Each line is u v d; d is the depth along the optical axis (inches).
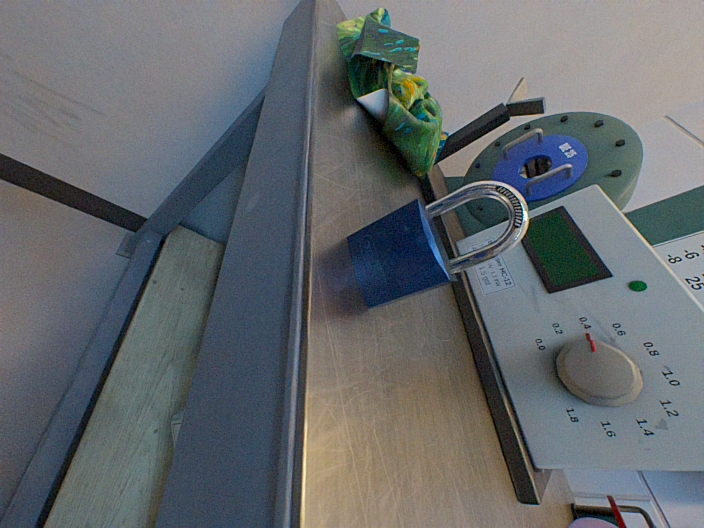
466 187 4.24
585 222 10.15
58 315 25.51
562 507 13.56
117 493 19.27
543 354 9.31
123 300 24.46
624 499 17.73
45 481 17.41
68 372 24.65
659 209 12.07
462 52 19.68
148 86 20.12
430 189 15.02
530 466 8.20
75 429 19.27
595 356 7.69
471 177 21.65
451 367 7.55
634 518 17.19
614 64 21.10
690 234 11.13
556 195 16.96
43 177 25.96
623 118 25.15
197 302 29.19
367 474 3.30
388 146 12.24
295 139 6.87
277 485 2.71
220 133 23.64
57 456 18.18
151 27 17.28
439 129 13.36
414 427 4.65
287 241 4.93
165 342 25.29
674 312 7.81
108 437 19.95
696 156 22.57
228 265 6.22
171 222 28.05
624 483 18.00
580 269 9.56
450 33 18.65
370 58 10.80
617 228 9.47
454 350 8.44
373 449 3.56
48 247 26.73
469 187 4.21
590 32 19.18
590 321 8.89
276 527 2.50
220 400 4.18
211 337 5.25
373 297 4.78
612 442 7.54
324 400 3.18
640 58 20.86
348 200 6.07
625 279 8.78
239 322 4.81
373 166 8.87
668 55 20.82
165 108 21.54
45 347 24.09
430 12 17.62
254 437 3.38
